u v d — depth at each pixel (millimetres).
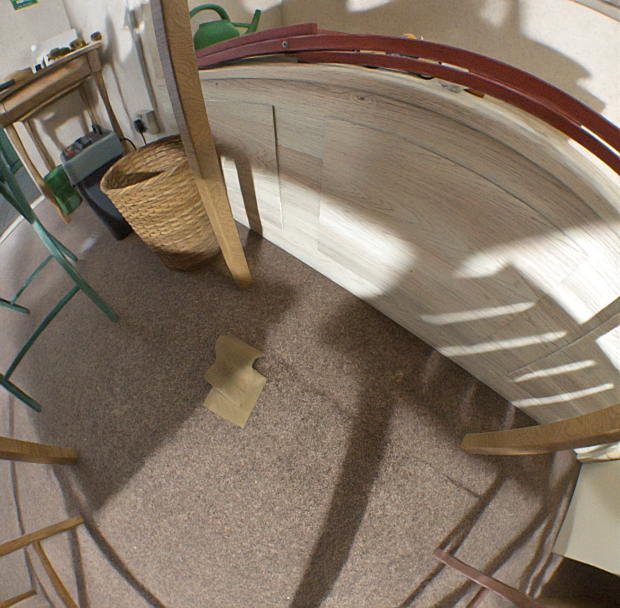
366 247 423
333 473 357
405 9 328
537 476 294
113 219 602
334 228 444
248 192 548
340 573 241
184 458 357
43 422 327
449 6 254
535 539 195
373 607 183
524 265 231
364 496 331
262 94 312
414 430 397
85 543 184
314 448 383
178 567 219
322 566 251
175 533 266
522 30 187
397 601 186
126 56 397
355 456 374
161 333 499
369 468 361
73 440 327
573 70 166
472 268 296
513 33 211
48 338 460
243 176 512
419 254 350
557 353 251
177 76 177
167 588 179
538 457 321
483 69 127
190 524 283
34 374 391
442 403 423
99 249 656
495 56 298
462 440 377
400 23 376
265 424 406
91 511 242
